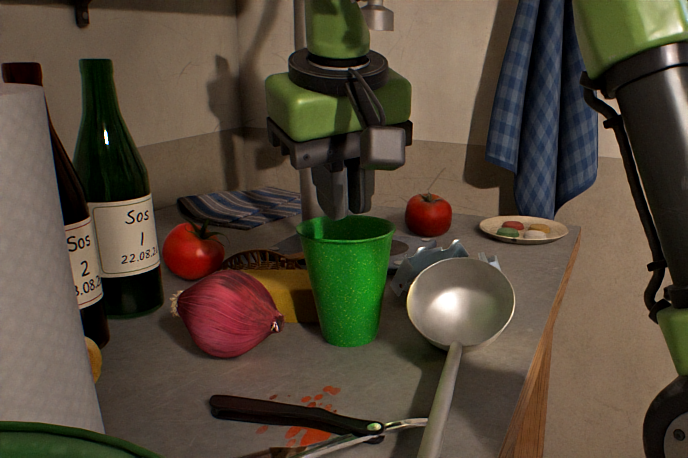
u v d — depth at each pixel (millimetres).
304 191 789
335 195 492
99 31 800
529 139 1032
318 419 446
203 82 1031
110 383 482
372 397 498
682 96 294
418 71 1087
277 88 435
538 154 1027
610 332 1205
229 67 1095
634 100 299
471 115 1101
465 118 1104
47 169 319
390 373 537
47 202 319
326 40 424
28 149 300
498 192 1142
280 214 965
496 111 1019
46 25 717
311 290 606
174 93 965
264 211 977
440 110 1105
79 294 496
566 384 1254
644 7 281
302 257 718
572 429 1287
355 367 541
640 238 1137
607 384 1243
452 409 492
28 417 319
